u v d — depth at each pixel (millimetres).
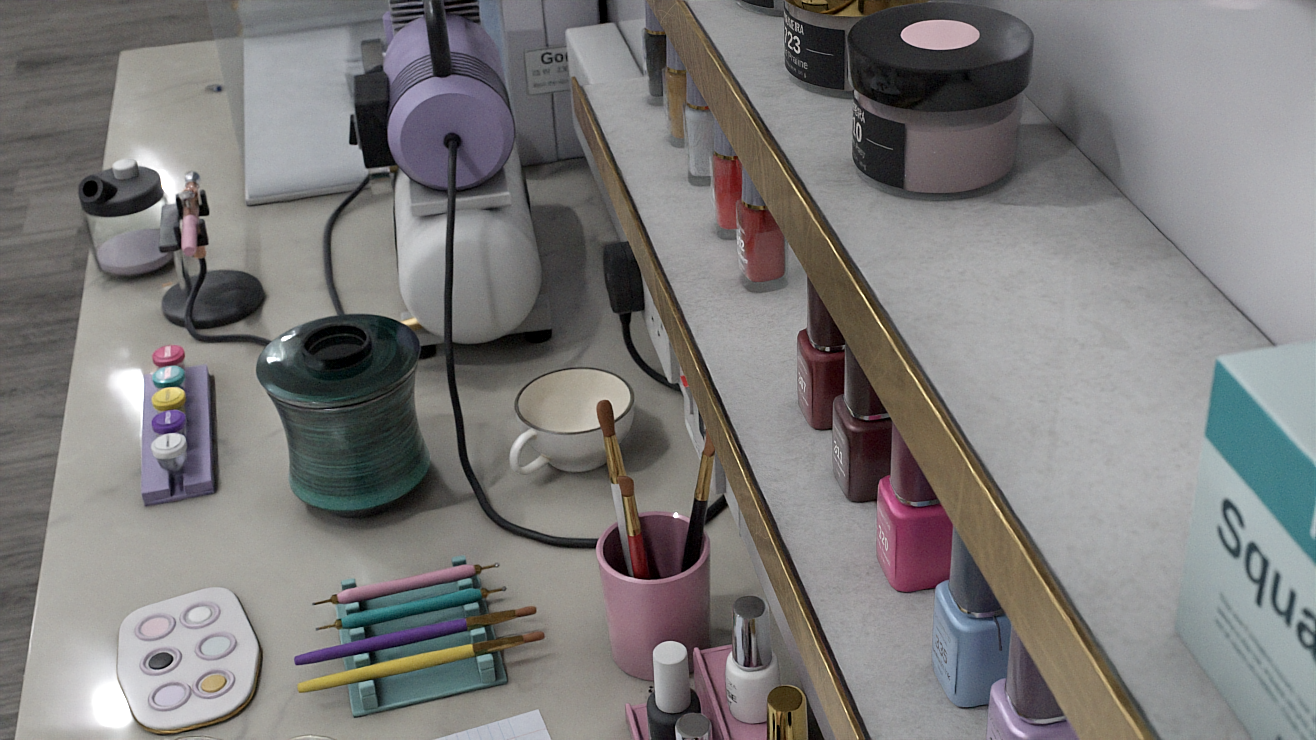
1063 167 579
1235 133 483
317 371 1172
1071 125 595
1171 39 512
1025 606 403
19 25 4667
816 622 665
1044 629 393
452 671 1082
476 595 1114
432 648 1102
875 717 620
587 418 1298
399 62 1341
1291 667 331
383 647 1081
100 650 1124
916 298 512
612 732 1035
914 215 556
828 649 652
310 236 1603
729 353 834
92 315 1500
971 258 530
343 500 1200
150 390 1366
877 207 562
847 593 679
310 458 1191
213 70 1963
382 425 1180
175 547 1213
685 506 1220
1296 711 332
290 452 1211
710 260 913
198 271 1557
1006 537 408
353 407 1153
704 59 674
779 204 587
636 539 1005
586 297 1478
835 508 725
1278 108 458
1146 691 368
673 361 1229
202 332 1464
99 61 4411
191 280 1518
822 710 932
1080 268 521
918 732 613
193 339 1455
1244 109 476
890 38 560
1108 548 409
